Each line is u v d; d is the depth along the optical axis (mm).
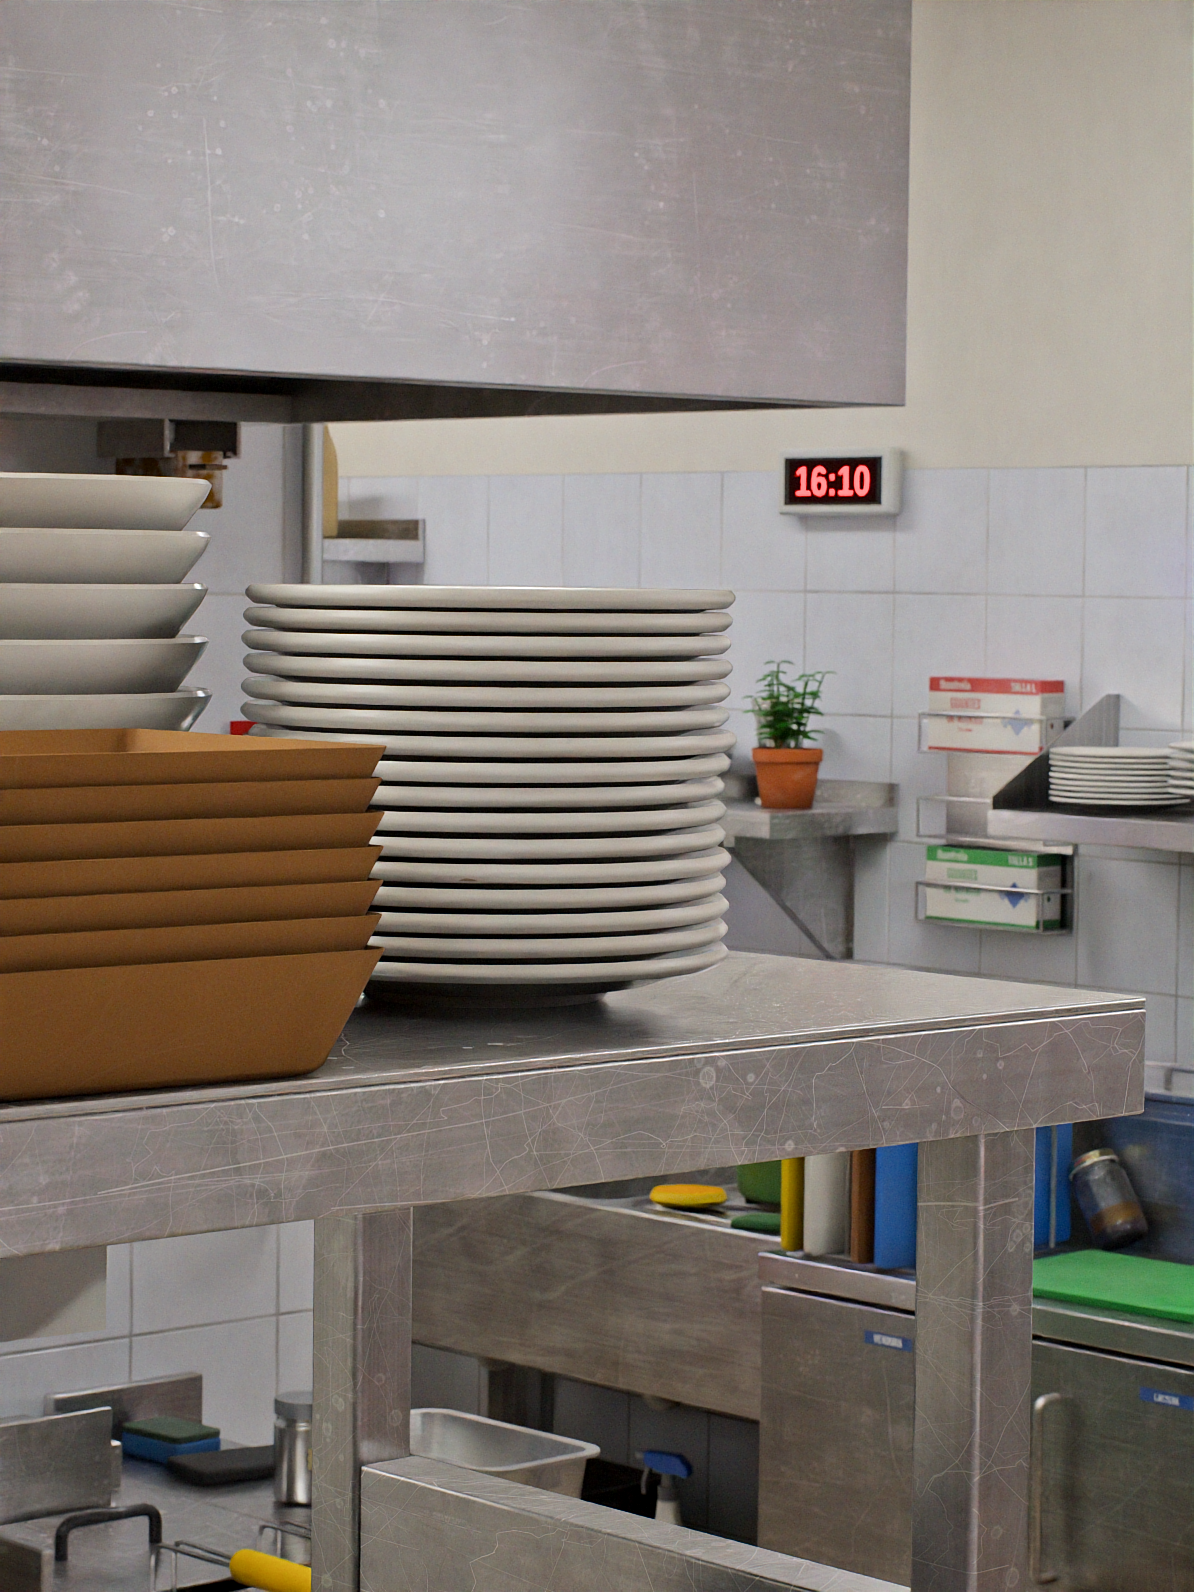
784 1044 1236
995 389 6324
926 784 6459
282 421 4219
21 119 2940
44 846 1039
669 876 1274
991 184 6317
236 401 4177
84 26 2973
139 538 1259
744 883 6776
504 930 1248
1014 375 6293
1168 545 6074
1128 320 6119
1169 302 6058
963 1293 1351
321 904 1099
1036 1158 5743
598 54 3320
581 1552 1498
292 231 3114
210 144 3057
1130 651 6136
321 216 3133
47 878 1039
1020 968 6321
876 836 6545
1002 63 6292
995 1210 1350
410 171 3191
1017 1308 1360
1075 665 6218
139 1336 4359
